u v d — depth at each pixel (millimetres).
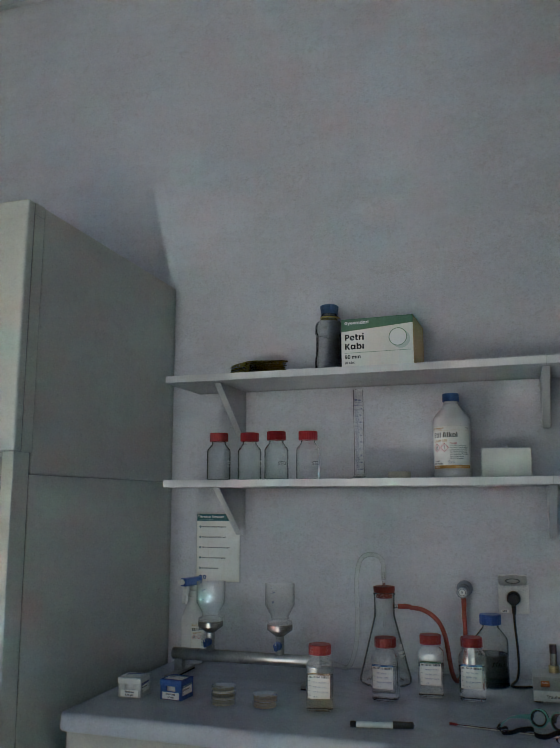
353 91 2413
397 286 2264
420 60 2360
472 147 2263
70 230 1895
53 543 1758
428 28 2369
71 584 1819
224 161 2515
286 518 2252
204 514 2331
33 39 2858
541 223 2164
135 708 1701
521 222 2182
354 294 2301
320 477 2241
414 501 2146
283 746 1504
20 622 1630
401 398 2205
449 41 2341
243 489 2285
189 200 2532
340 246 2340
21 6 2905
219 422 2368
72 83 2765
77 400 1887
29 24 2877
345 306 2304
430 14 2375
